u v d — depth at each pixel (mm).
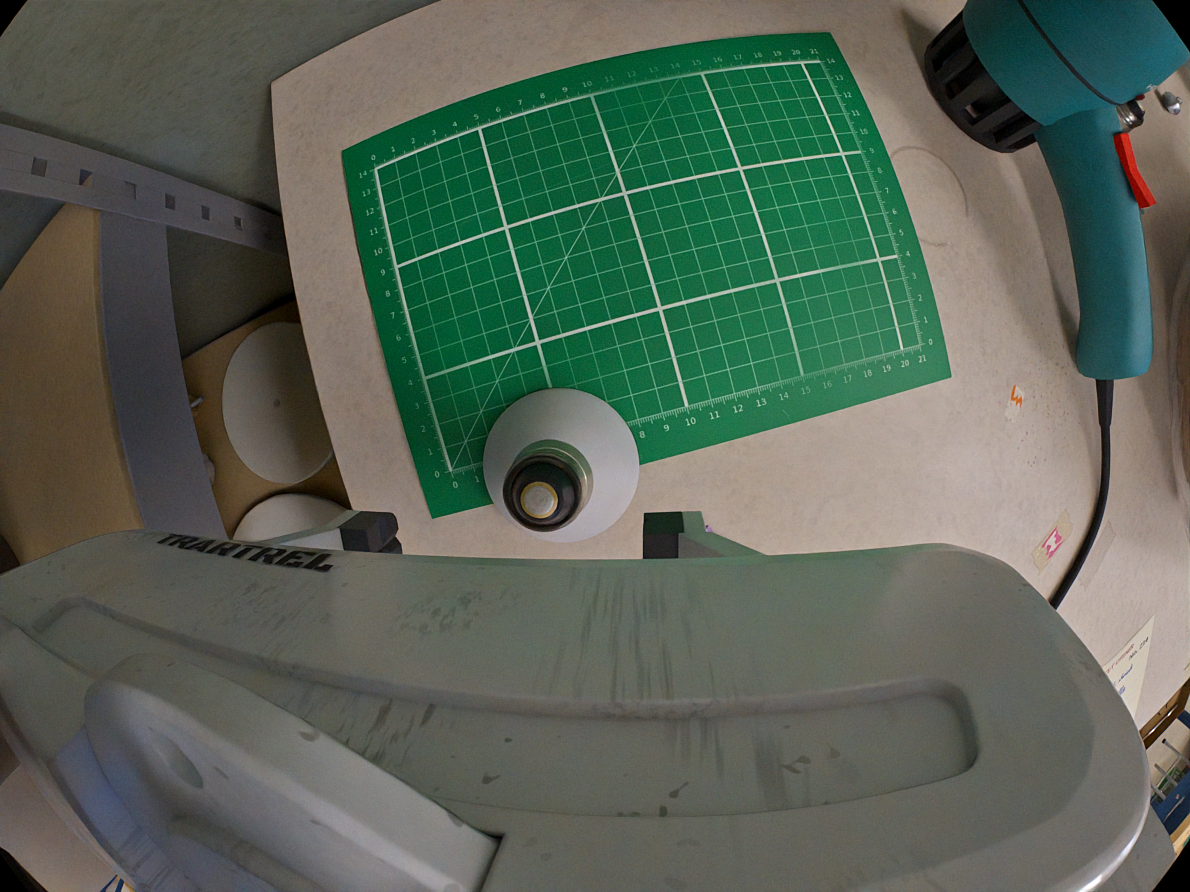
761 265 201
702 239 201
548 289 208
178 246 329
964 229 194
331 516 582
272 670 57
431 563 86
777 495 217
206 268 397
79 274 171
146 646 57
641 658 58
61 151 128
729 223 200
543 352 212
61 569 69
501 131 199
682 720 51
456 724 51
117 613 62
